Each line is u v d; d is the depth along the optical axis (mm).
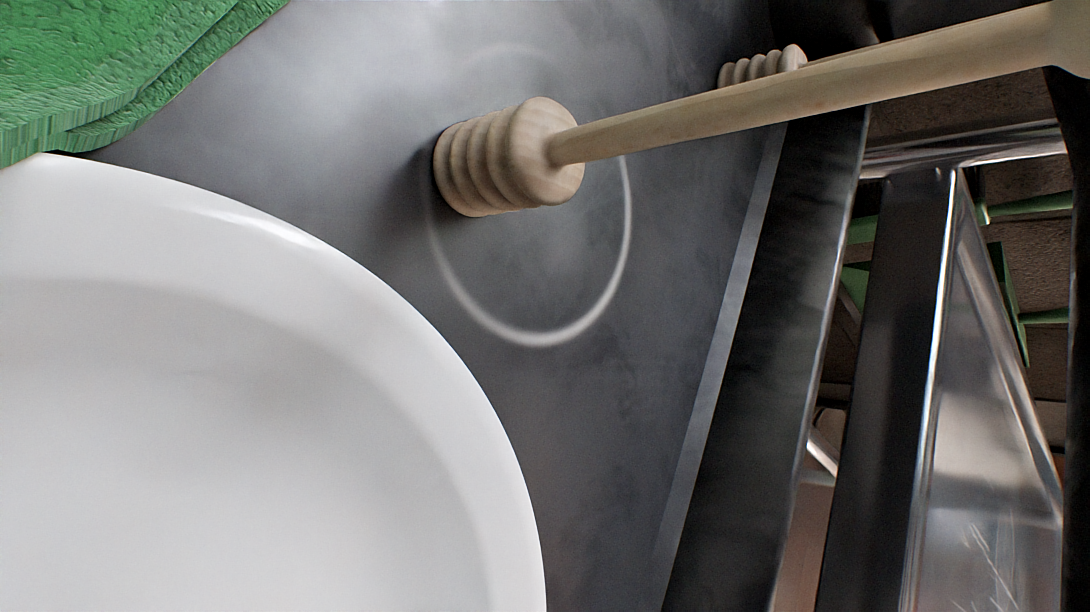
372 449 103
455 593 113
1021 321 800
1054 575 762
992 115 693
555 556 154
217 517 92
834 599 284
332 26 113
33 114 65
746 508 184
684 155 199
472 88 137
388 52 122
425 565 111
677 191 196
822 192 226
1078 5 61
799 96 82
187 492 89
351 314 95
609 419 170
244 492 94
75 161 70
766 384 200
